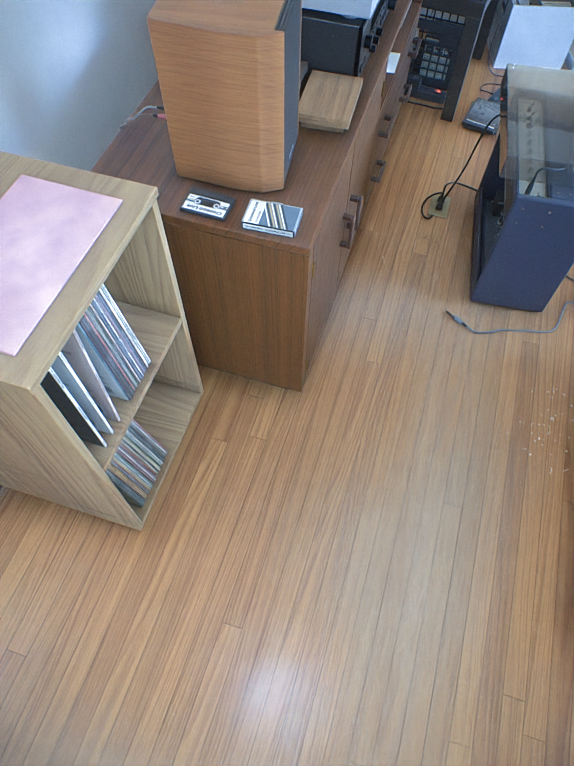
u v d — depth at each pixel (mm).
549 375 1701
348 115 1251
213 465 1540
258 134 1053
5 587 1372
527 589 1385
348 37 1261
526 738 1226
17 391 806
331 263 1482
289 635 1325
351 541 1439
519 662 1302
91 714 1239
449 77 2371
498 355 1736
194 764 1195
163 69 993
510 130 1668
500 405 1646
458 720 1242
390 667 1294
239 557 1415
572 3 2392
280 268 1173
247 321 1375
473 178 2147
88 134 1500
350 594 1374
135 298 1267
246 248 1153
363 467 1543
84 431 1063
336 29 1255
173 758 1200
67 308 844
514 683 1280
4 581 1379
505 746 1218
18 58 1193
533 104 1657
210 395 1651
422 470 1540
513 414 1632
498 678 1285
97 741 1214
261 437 1585
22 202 951
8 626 1328
